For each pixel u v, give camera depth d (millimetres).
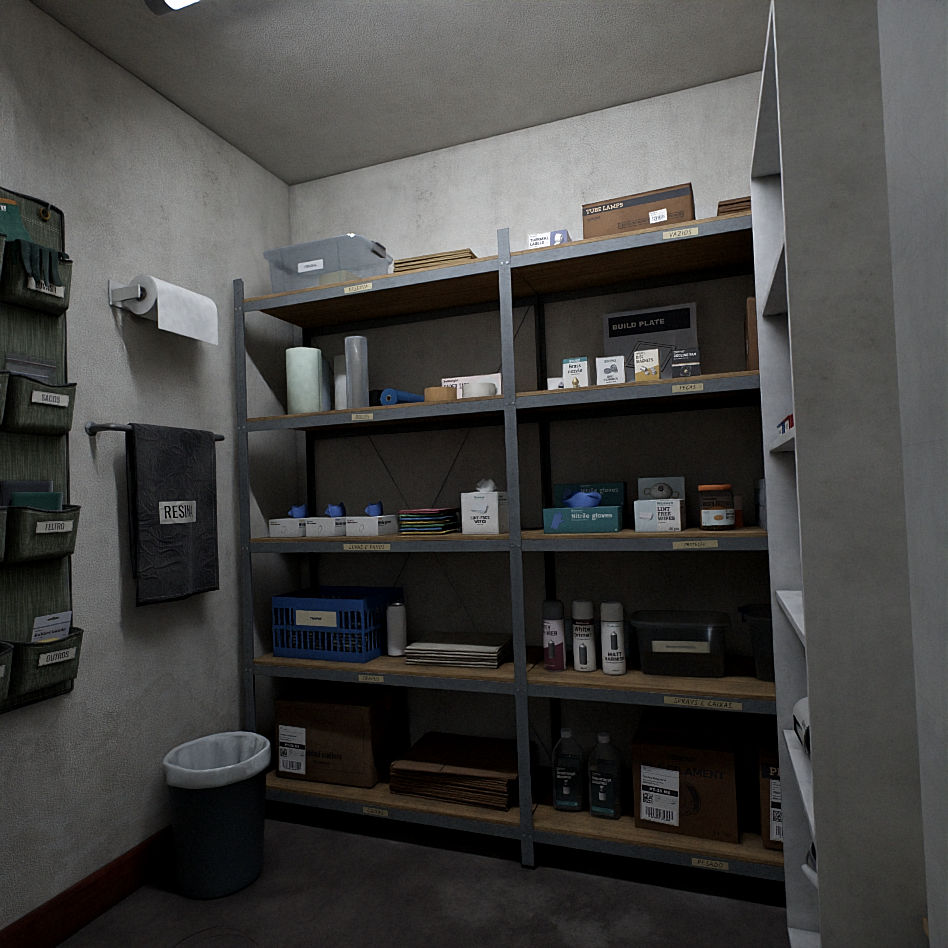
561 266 1916
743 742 1954
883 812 900
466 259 1906
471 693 2266
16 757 1478
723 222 1621
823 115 937
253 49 1791
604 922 1545
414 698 2344
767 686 1645
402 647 2094
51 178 1621
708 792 1673
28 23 1583
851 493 918
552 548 1765
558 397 1764
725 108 1994
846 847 915
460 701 2280
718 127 2001
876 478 908
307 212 2533
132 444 1744
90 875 1630
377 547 1956
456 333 2303
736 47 1856
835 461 926
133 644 1786
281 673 2074
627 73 1954
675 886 1674
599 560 2114
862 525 913
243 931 1561
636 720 2066
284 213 2526
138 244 1863
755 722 1834
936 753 255
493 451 2248
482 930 1532
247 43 1766
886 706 900
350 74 1911
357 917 1597
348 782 2058
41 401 1484
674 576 2030
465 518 1951
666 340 1984
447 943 1492
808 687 936
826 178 934
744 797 1889
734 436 1973
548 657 1860
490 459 2252
